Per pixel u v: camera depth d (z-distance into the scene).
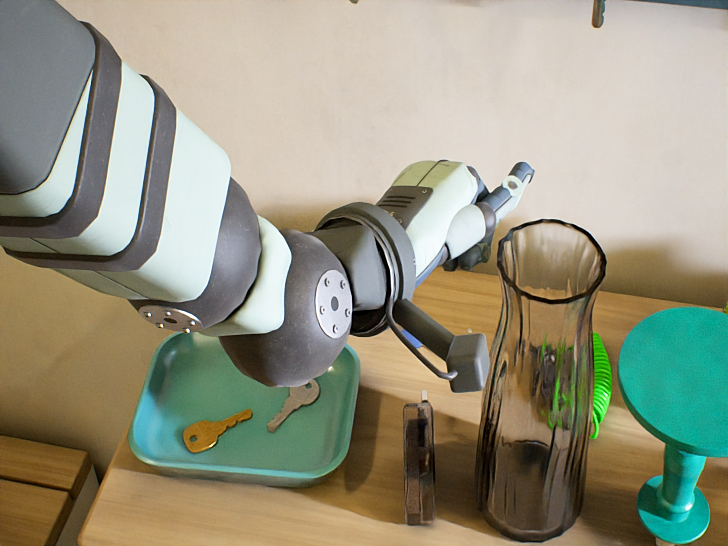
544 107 0.849
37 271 1.105
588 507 0.774
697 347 0.659
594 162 0.870
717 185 0.856
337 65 0.870
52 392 1.224
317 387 0.847
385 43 0.847
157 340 1.127
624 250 0.916
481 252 0.671
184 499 0.790
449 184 0.631
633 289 0.940
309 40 0.861
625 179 0.873
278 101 0.905
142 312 0.472
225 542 0.764
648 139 0.845
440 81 0.857
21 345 1.185
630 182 0.873
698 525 0.714
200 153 0.433
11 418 1.273
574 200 0.897
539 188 0.898
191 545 0.763
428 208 0.616
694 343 0.662
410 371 0.866
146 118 0.392
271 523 0.773
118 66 0.371
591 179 0.880
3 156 0.323
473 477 0.795
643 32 0.791
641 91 0.821
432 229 0.609
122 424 1.230
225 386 0.853
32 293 1.127
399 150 0.907
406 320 0.572
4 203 0.345
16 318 1.158
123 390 1.192
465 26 0.822
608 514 0.769
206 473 0.782
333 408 0.835
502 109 0.859
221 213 0.454
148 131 0.394
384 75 0.865
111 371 1.176
